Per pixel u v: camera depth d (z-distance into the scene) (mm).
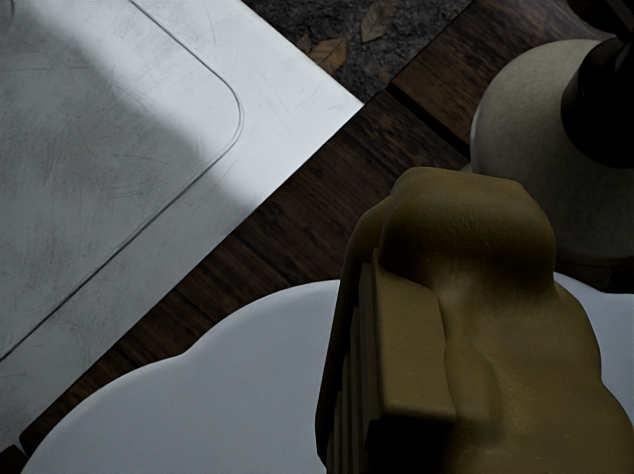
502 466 92
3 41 702
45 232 665
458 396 96
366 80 1516
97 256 664
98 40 710
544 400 100
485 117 350
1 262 657
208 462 301
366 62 1525
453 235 114
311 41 1526
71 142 686
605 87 321
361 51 1529
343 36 1534
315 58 1516
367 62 1525
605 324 326
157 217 676
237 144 697
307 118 708
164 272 665
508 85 351
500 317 114
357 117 483
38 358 641
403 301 110
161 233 673
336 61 1518
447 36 501
